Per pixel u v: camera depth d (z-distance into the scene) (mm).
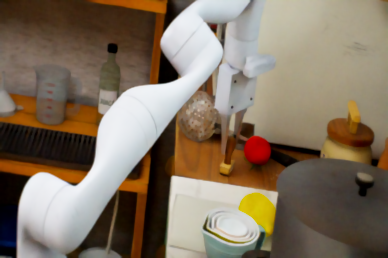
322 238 1436
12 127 3105
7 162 2936
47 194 1554
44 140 3096
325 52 2353
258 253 1739
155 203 3529
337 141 2250
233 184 2234
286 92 2384
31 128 3100
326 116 2403
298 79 2374
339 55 2355
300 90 2382
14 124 3118
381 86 2379
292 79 2374
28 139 3084
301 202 1498
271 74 2370
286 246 1498
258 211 1995
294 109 2397
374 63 2361
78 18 3318
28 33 3334
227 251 1853
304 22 2330
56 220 1533
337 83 2377
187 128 2405
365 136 2255
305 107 2396
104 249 3240
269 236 2046
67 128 3204
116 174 1630
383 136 2419
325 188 1541
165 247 2719
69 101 3410
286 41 2344
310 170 1599
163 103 1717
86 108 3366
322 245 1439
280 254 1517
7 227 3326
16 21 3321
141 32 3333
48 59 3363
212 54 1811
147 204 3530
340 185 1556
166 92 1730
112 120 1663
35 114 3259
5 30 3331
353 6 2318
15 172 2946
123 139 1646
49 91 3158
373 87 2380
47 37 3339
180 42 1803
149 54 3357
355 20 2328
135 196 3521
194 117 2406
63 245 1544
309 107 2396
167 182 3504
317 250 1446
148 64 3368
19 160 2951
